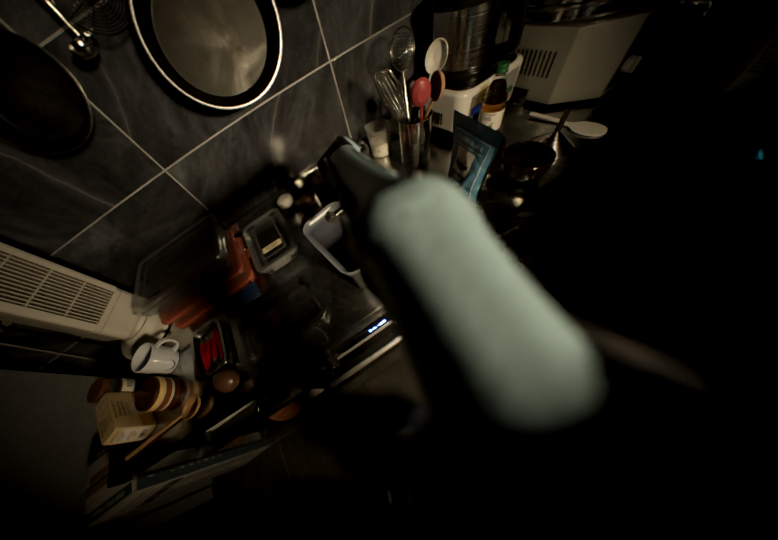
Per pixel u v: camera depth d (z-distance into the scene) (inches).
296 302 24.43
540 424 2.14
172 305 27.51
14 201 19.58
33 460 26.43
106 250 26.80
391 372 46.91
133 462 20.97
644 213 28.70
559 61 22.81
